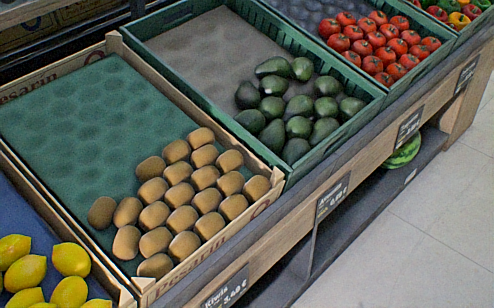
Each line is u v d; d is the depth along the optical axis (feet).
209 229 3.312
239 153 3.754
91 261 3.172
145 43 4.613
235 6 5.123
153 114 4.014
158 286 3.071
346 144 4.312
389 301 5.791
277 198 3.853
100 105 3.974
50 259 3.176
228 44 4.802
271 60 4.490
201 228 3.305
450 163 7.498
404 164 6.638
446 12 5.665
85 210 3.409
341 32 5.172
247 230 3.622
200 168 3.606
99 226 3.241
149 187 3.414
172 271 3.115
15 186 3.638
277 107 4.137
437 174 7.325
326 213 4.592
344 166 4.572
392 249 6.333
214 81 4.455
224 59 4.659
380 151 4.992
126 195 3.505
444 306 5.747
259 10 4.906
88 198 3.476
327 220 6.167
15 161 3.477
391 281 5.988
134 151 3.779
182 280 3.305
